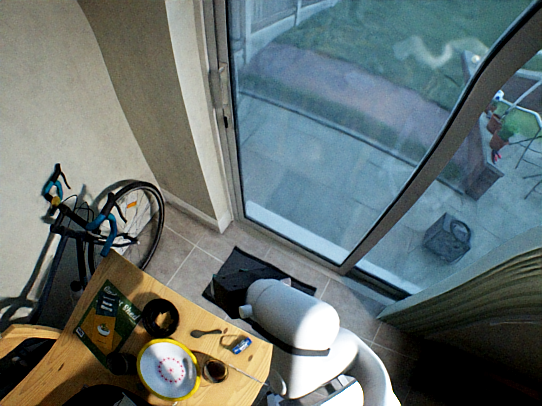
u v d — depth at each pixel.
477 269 0.670
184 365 0.677
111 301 0.759
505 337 0.869
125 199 1.445
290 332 0.272
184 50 0.688
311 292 1.542
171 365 0.672
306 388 0.269
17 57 0.579
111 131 1.124
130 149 1.315
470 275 0.694
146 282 0.815
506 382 1.045
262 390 1.228
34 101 0.656
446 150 0.592
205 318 0.768
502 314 0.706
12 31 0.557
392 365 1.293
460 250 1.518
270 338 0.298
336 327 0.291
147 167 1.523
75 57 0.712
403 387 1.201
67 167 0.946
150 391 0.580
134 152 1.356
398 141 2.199
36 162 0.760
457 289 0.771
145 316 0.717
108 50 0.774
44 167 0.809
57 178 0.850
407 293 1.446
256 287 0.374
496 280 0.595
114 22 0.630
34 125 0.691
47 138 0.768
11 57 0.571
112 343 0.680
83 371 0.608
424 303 0.989
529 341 0.794
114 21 0.626
